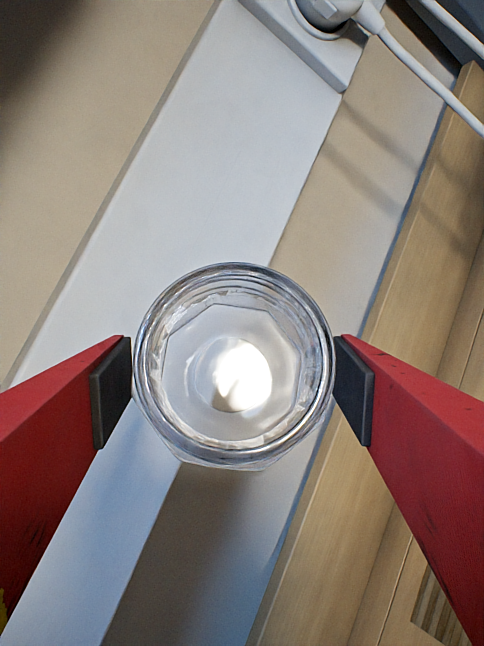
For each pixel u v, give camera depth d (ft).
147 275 0.777
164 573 1.170
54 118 1.067
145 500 0.770
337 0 0.837
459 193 1.544
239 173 0.862
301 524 1.233
